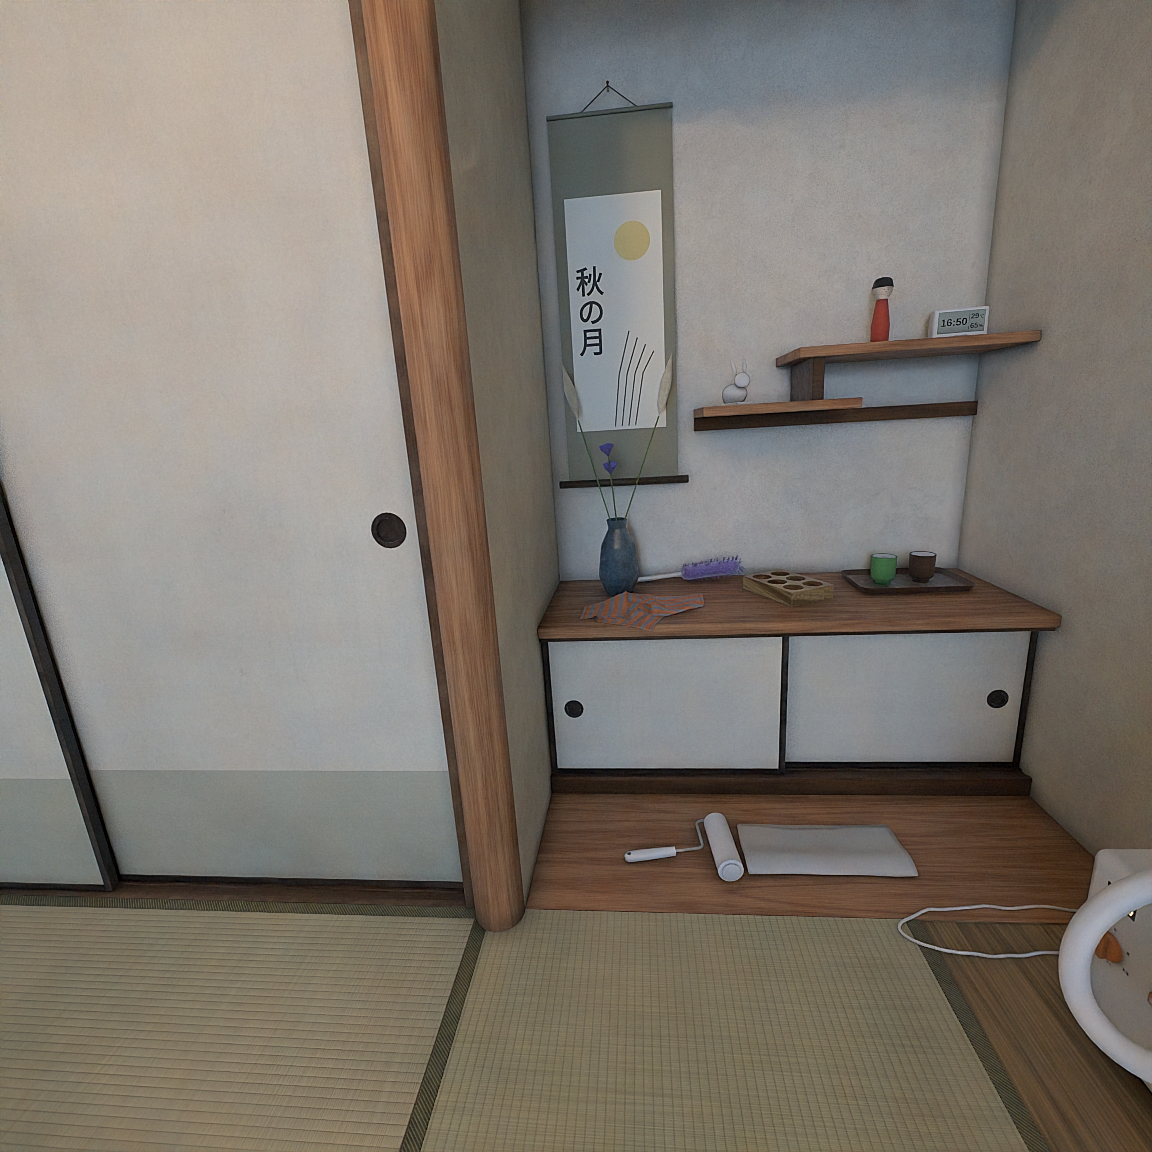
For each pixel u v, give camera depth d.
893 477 1.754
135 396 1.085
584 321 1.710
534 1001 1.035
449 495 0.963
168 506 1.135
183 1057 0.975
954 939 1.110
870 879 1.259
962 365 1.660
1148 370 1.107
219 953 1.172
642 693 1.541
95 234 1.018
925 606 1.472
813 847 1.333
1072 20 1.266
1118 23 1.149
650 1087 0.890
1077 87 1.258
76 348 1.072
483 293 1.064
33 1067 0.974
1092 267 1.234
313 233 0.984
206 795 1.303
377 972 1.109
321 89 0.929
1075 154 1.270
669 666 1.515
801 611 1.490
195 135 0.963
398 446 1.063
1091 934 0.774
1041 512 1.415
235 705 1.236
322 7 0.900
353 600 1.149
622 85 1.565
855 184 1.573
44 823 1.325
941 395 1.685
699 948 1.119
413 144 0.838
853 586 1.675
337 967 1.125
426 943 1.166
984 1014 0.971
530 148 1.622
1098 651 1.252
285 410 1.066
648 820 1.487
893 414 1.691
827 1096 0.864
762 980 1.048
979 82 1.492
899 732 1.537
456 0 0.954
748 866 1.290
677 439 1.766
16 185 1.009
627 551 1.670
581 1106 0.871
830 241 1.612
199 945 1.193
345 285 1.001
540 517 1.594
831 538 1.817
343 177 0.958
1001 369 1.551
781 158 1.573
